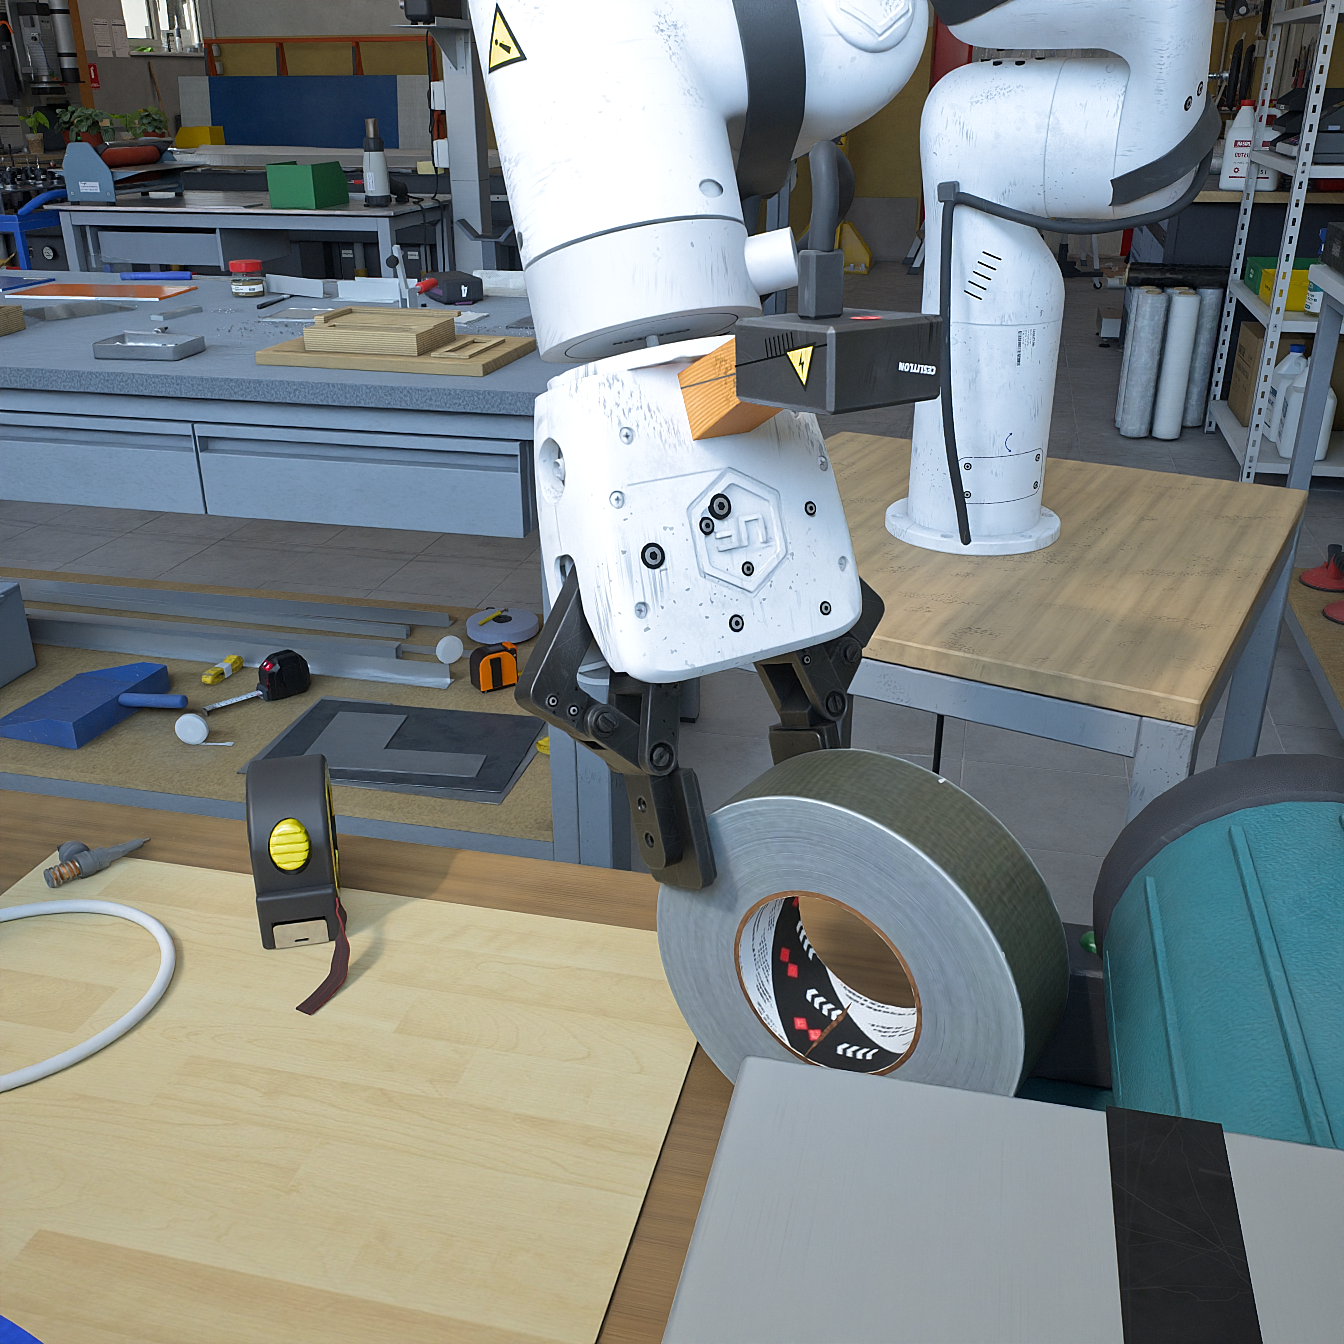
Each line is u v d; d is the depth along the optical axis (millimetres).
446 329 1881
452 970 556
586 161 406
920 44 455
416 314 1915
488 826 2003
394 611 2733
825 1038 464
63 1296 408
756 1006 461
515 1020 527
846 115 454
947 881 396
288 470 1839
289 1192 446
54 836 660
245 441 1863
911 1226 176
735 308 425
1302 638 2720
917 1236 174
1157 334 4725
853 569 456
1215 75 4685
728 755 2630
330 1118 478
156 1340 394
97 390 1827
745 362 375
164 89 12245
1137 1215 177
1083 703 746
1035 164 831
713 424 409
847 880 418
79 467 1920
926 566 909
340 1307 404
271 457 1838
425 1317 401
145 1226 433
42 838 658
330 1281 413
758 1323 162
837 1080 201
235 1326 398
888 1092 199
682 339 468
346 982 549
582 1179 450
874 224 9576
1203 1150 187
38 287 2516
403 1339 394
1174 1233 174
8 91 7418
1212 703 777
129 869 629
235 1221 435
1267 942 345
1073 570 900
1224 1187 181
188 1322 400
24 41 7448
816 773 435
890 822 406
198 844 652
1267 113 4603
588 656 452
